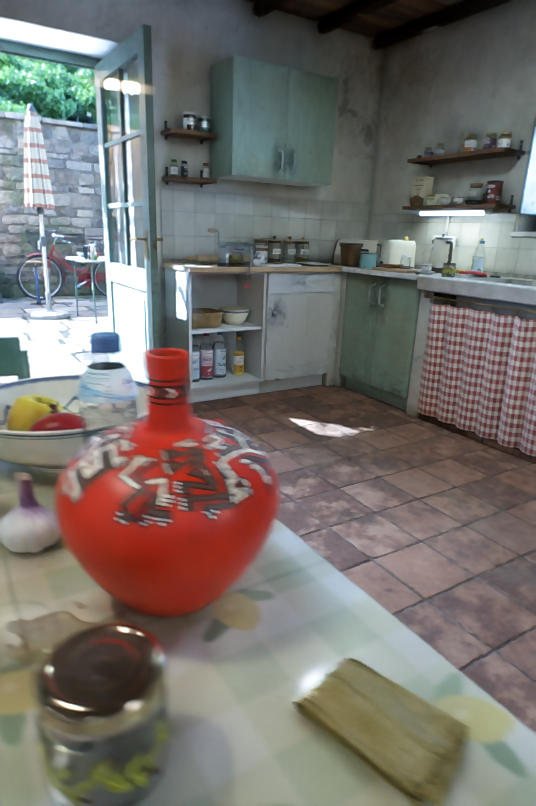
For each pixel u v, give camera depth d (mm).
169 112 3274
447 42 3478
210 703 378
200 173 3482
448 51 3481
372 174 4201
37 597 479
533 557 1944
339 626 457
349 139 4000
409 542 2012
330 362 4002
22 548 527
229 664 412
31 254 7750
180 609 430
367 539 2021
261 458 448
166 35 3142
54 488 678
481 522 2173
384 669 413
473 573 1841
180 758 338
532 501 2367
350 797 318
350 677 393
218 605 477
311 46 3632
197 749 344
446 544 2007
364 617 469
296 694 388
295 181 3554
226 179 3590
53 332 5685
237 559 408
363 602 488
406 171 3912
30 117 5854
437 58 3559
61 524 408
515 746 354
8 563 525
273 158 3401
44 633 437
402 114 3869
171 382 415
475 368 2937
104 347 561
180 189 3446
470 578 1812
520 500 2371
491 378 2848
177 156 3376
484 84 3300
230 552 397
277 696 386
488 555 1947
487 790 325
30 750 339
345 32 3732
